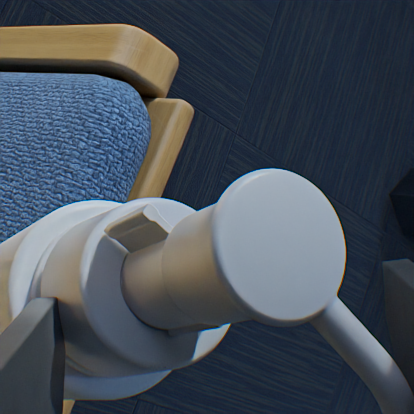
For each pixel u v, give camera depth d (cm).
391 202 174.1
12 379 10.3
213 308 11.0
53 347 13.0
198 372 140.1
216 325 11.9
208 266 10.4
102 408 128.2
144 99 37.2
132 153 33.5
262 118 151.9
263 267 10.2
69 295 13.4
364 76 170.4
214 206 11.1
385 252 172.3
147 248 12.8
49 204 32.3
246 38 150.6
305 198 10.8
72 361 14.6
